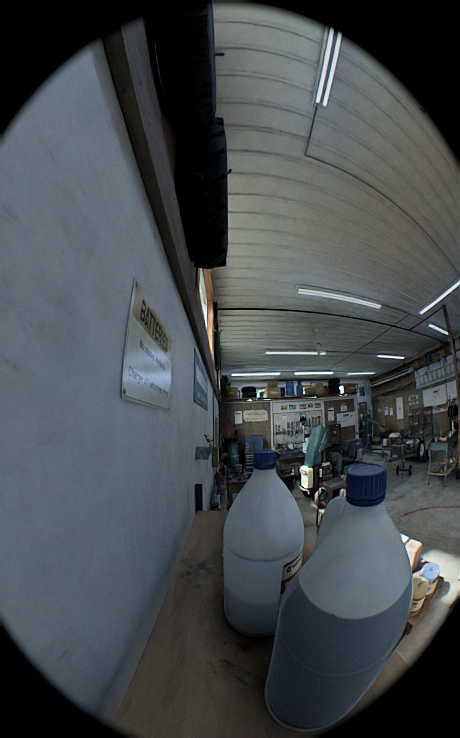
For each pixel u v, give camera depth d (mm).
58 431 142
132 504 297
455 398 2732
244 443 6360
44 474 111
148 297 410
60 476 135
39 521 89
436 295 1942
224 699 75
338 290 2975
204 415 1593
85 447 188
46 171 66
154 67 133
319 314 3825
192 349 1045
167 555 444
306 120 772
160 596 336
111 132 142
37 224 83
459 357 2589
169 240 476
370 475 104
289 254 2398
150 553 337
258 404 6785
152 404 435
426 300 2270
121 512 254
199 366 1307
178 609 256
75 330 174
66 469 147
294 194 1532
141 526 319
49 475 118
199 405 1282
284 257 2466
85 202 148
